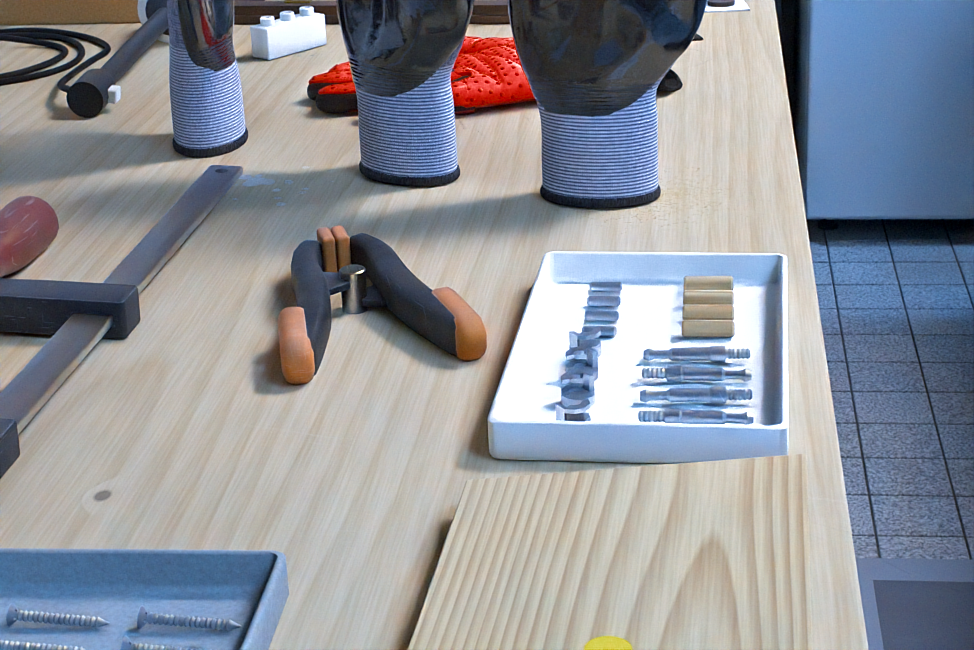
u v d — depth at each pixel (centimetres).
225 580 64.9
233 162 114.5
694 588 61.4
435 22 103.0
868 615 201.7
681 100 123.3
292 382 81.8
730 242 97.0
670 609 60.2
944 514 222.9
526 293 91.4
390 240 99.6
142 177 112.3
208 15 112.6
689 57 134.1
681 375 79.3
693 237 98.0
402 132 107.0
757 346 83.2
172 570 64.9
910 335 274.6
